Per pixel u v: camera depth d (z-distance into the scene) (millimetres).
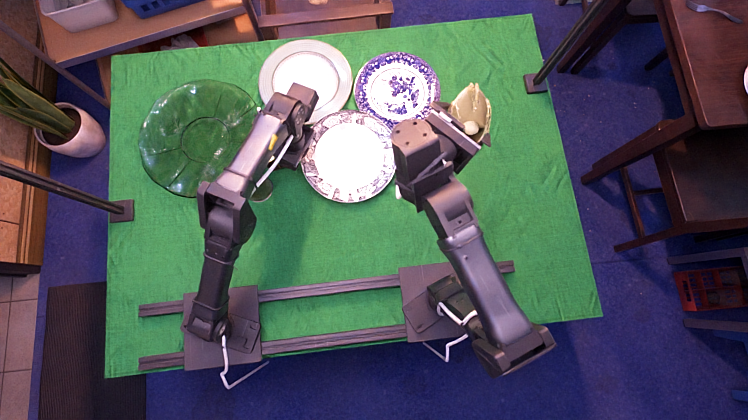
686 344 1752
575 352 1742
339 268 1049
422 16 2101
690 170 1452
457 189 566
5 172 718
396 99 1147
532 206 1087
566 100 2000
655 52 2060
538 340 550
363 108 1124
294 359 1731
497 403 1696
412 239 1066
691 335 1760
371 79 1153
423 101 1140
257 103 1149
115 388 1700
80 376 1710
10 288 1792
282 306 1027
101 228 1850
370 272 1047
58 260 1818
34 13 1919
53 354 1729
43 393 1695
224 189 699
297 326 1017
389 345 1745
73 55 1508
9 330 1753
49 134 1767
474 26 1207
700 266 1825
